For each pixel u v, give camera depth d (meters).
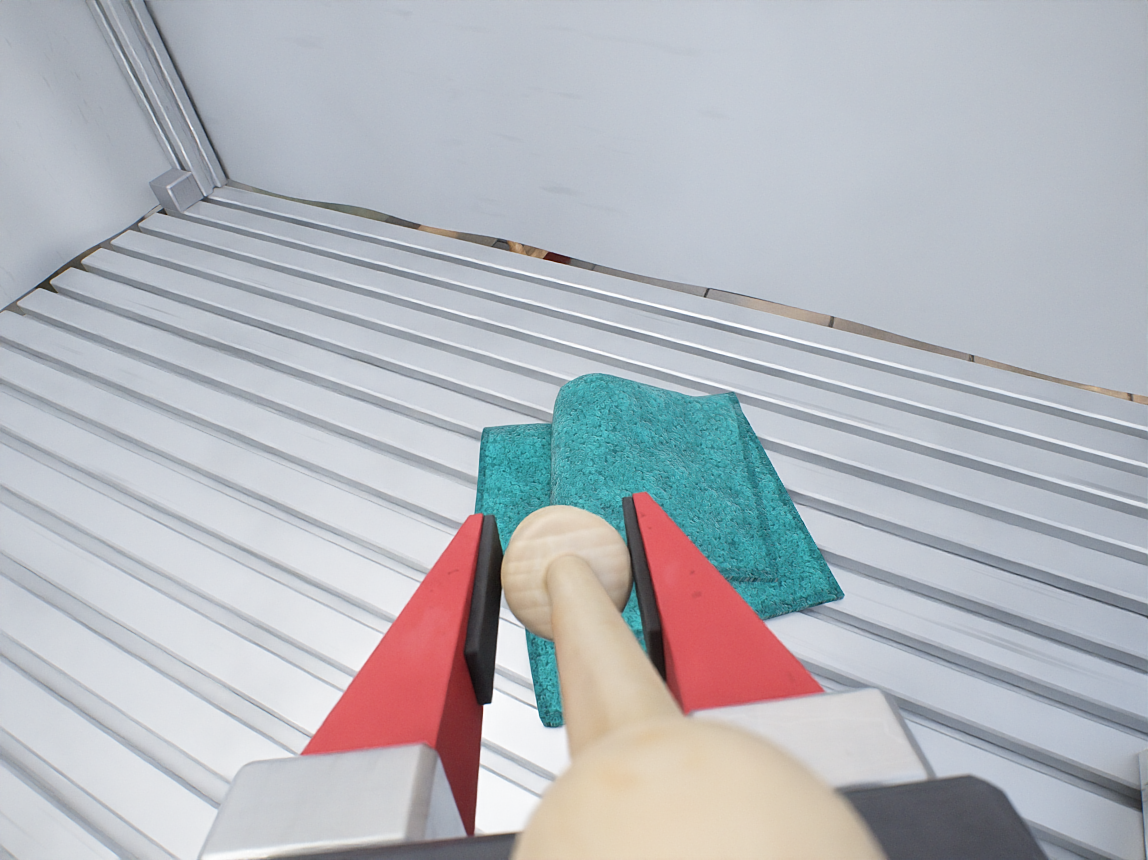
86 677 0.308
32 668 0.325
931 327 0.424
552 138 0.451
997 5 0.297
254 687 0.302
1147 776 0.252
